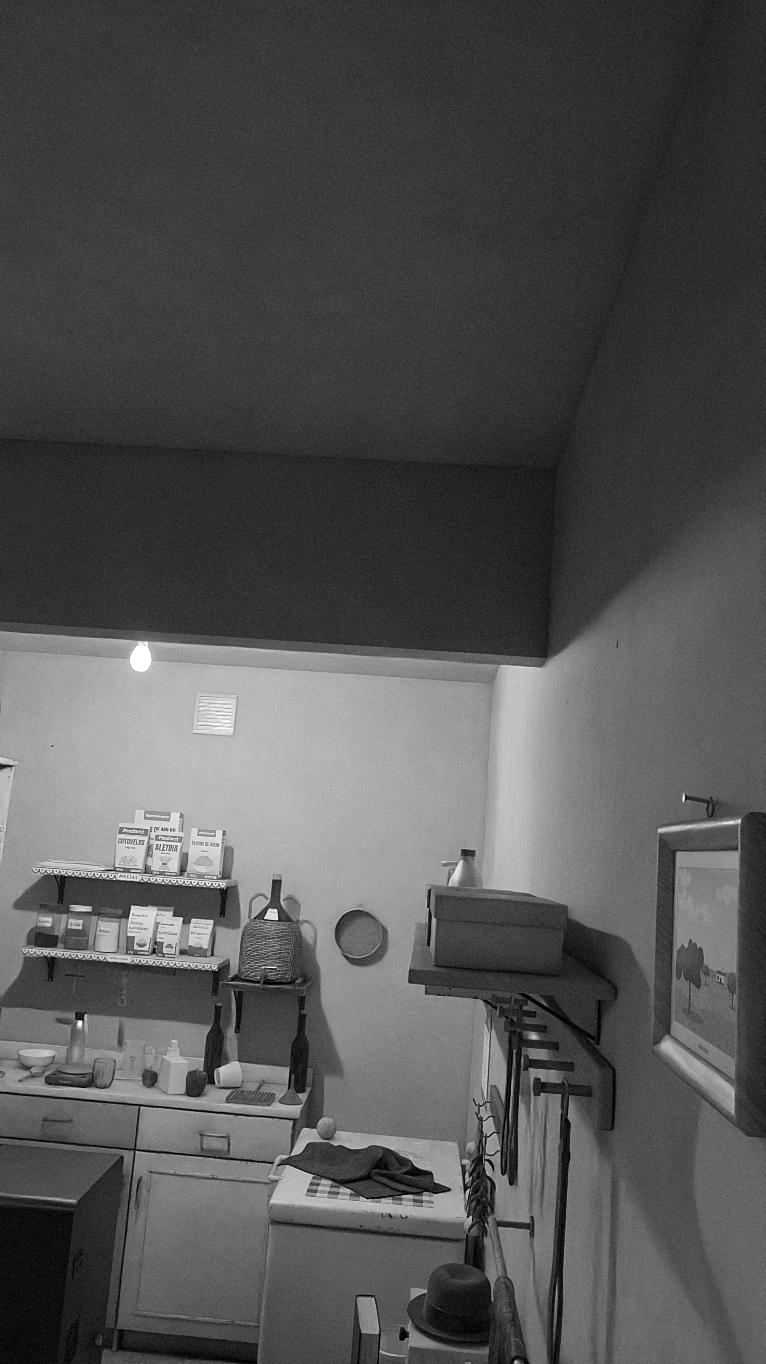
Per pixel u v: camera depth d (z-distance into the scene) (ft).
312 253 5.254
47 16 3.848
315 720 14.634
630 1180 3.613
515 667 10.604
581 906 5.148
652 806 3.674
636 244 4.843
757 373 2.746
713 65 3.502
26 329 6.292
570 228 4.883
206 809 14.474
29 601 7.855
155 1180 12.323
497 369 6.338
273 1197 9.568
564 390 6.547
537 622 7.662
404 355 6.252
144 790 14.558
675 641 3.491
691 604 3.302
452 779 14.406
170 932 13.529
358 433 7.471
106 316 6.058
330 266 5.359
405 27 3.771
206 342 6.281
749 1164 2.380
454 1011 13.853
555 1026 5.317
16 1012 14.089
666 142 4.259
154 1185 12.313
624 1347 3.526
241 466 7.977
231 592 7.801
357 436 7.527
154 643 13.562
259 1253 12.131
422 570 7.769
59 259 5.489
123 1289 12.122
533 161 4.438
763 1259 2.245
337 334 6.060
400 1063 13.764
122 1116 12.468
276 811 14.428
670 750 3.455
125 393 7.098
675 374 3.781
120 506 7.960
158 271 5.532
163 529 7.913
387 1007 13.898
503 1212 7.997
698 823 2.804
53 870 13.612
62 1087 12.635
